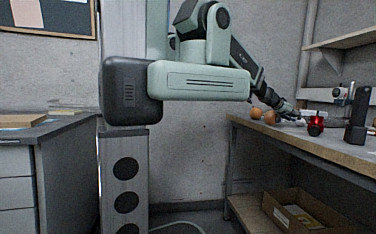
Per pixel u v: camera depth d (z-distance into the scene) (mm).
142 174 512
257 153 1675
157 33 638
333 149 575
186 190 1609
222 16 496
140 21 456
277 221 1179
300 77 1590
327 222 1163
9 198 682
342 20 1298
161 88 411
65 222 886
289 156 1743
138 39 461
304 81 1586
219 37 503
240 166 1666
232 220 1543
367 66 1144
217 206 1679
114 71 421
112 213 491
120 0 430
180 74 423
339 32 1315
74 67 1300
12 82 1251
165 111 1465
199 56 520
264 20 1488
